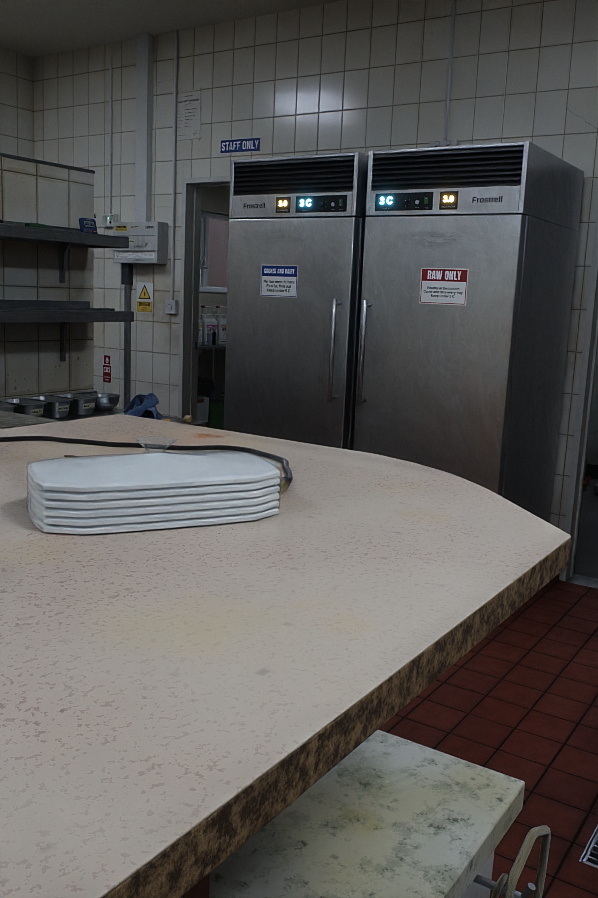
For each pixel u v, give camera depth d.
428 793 0.853
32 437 0.962
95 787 0.301
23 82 5.764
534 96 3.954
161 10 4.715
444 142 4.193
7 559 0.546
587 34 3.787
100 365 5.814
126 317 3.189
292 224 3.800
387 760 0.912
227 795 0.300
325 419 3.836
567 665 3.198
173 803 0.294
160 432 1.056
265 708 0.364
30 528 0.618
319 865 0.738
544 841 0.829
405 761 0.911
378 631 0.454
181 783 0.306
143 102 5.232
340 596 0.505
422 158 3.428
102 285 5.704
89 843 0.270
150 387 5.576
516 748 2.580
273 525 0.654
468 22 4.082
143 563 0.550
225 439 1.026
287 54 4.670
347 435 3.831
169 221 5.302
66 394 3.226
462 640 0.480
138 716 0.353
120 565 0.544
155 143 5.287
